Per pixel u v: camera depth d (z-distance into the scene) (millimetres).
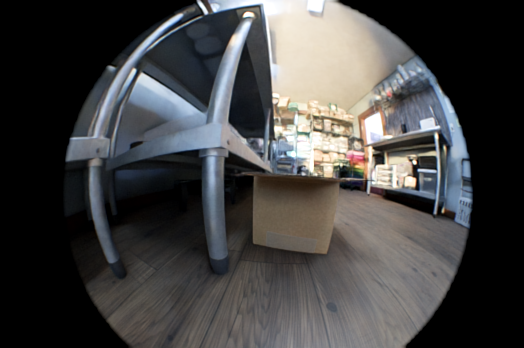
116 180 348
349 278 207
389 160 1526
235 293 186
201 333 85
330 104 2468
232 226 506
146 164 508
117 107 197
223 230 222
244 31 127
